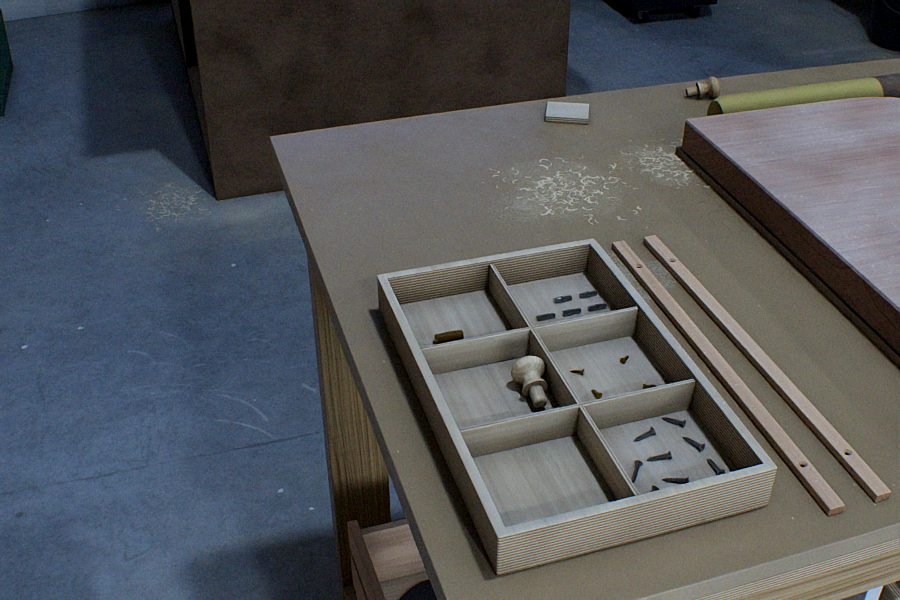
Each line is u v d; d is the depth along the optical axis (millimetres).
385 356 939
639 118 1349
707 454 821
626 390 887
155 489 2058
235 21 2750
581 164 1243
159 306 2583
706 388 836
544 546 727
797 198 1074
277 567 1894
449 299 1001
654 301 1007
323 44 2859
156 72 3839
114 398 2291
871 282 944
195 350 2434
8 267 2738
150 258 2768
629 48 3996
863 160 1147
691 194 1182
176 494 2047
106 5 4476
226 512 2008
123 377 2352
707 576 727
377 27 2879
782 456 823
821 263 1014
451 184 1203
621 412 843
